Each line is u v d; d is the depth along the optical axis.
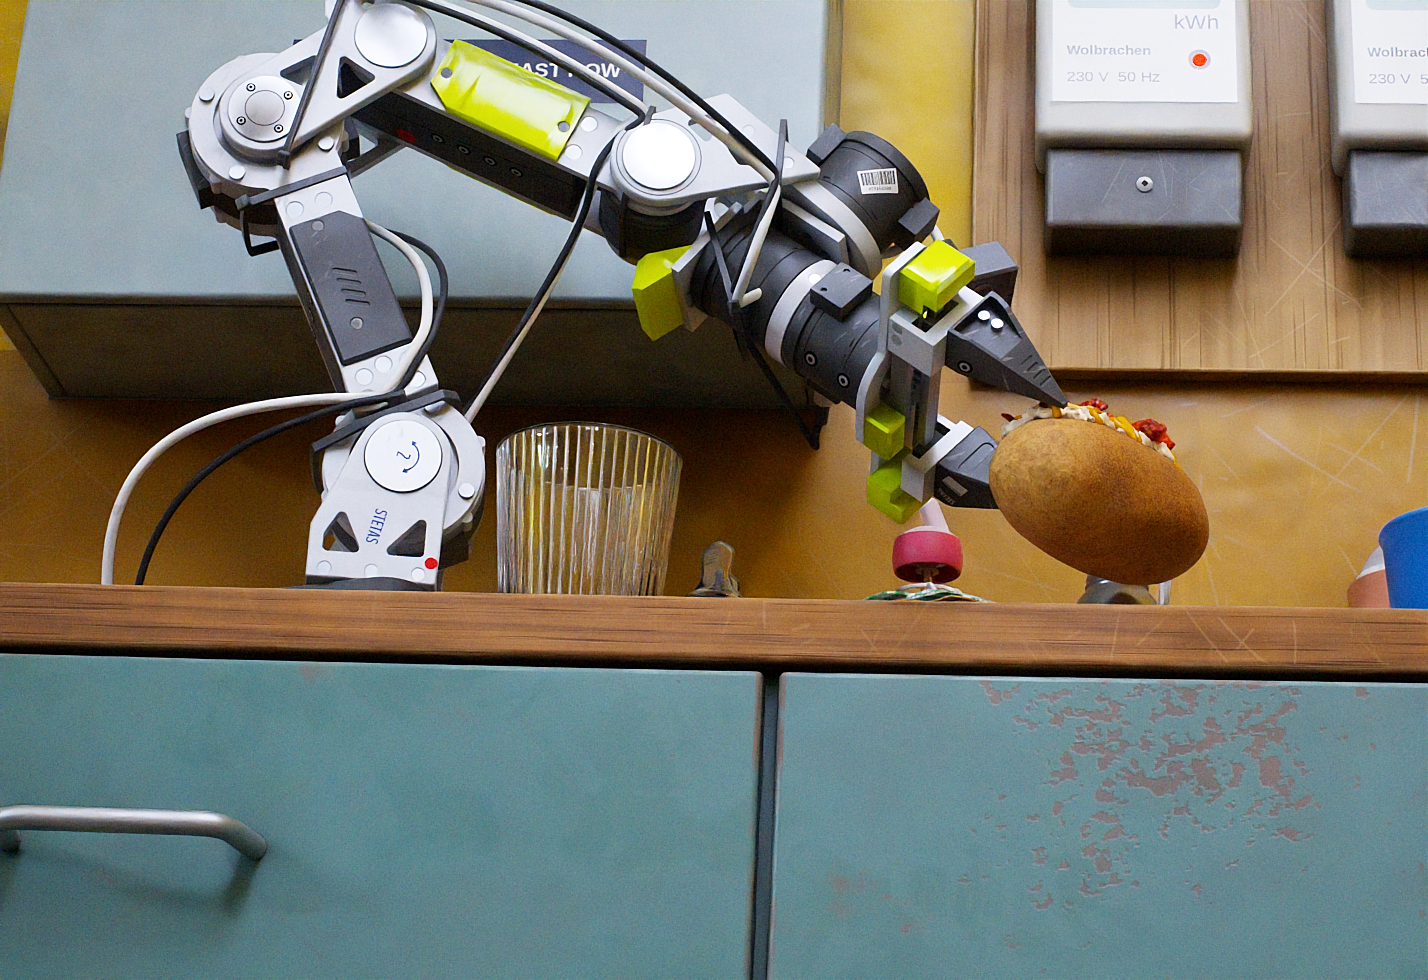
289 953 1.210
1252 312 1.793
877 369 1.528
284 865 1.225
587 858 1.217
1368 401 1.783
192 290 1.706
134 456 1.826
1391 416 1.778
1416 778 1.206
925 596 1.281
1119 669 1.238
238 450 1.497
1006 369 1.487
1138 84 1.797
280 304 1.706
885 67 1.894
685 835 1.218
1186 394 1.793
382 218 1.715
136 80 1.762
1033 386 1.487
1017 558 1.760
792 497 1.785
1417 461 1.766
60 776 1.247
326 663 1.258
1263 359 1.781
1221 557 1.752
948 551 1.671
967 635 1.246
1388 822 1.199
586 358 1.754
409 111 1.600
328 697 1.252
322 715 1.249
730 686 1.242
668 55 1.743
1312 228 1.812
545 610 1.264
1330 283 1.797
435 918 1.212
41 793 1.244
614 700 1.243
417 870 1.220
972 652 1.243
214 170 1.559
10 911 1.225
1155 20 1.813
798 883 1.207
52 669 1.265
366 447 1.494
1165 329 1.793
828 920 1.200
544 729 1.240
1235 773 1.212
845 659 1.246
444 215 1.713
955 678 1.236
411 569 1.473
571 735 1.238
